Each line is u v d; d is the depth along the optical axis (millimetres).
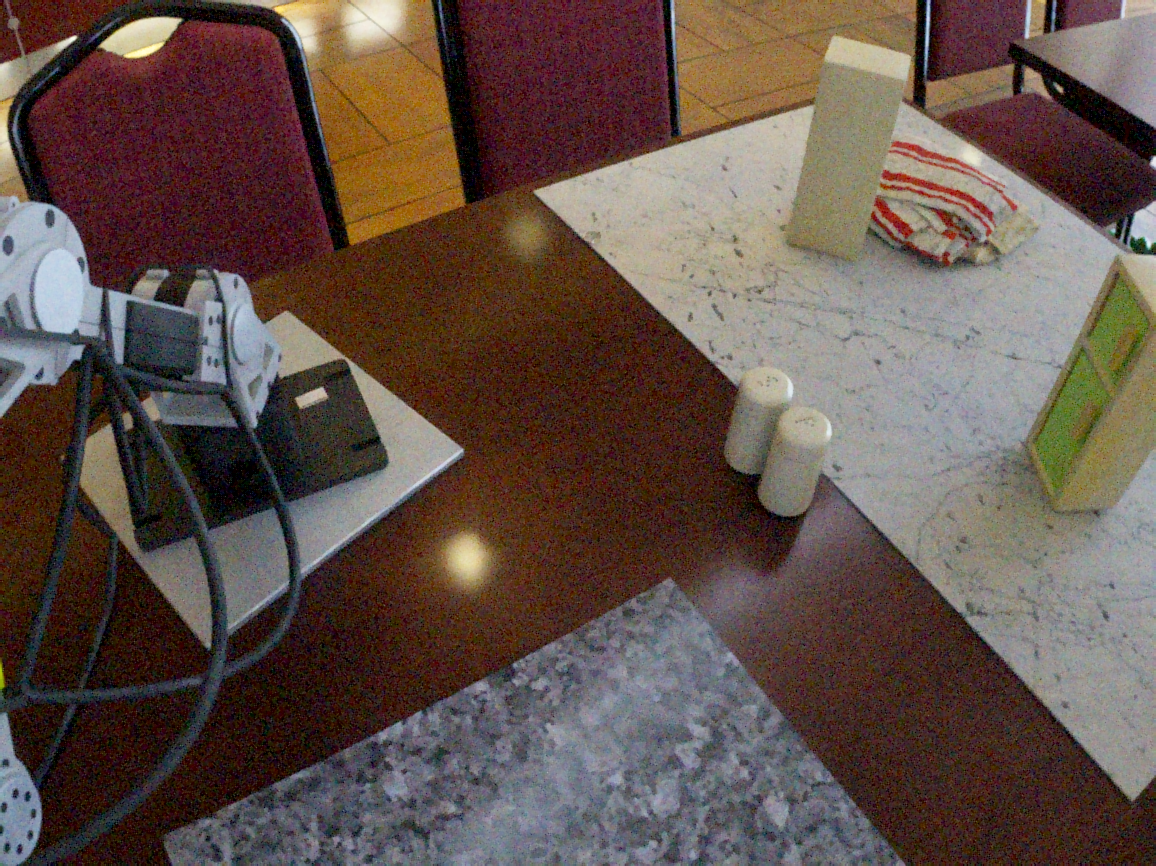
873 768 551
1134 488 700
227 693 584
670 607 631
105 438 725
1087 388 630
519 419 753
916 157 924
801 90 2707
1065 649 601
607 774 550
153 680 588
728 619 628
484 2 1155
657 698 585
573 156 1350
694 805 535
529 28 1205
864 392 773
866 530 678
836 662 604
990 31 1703
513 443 736
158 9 952
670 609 630
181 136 1032
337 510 678
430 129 2511
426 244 913
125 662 596
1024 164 1587
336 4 3185
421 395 771
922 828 522
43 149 952
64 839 293
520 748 561
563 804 536
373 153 2427
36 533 668
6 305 339
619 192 972
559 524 682
